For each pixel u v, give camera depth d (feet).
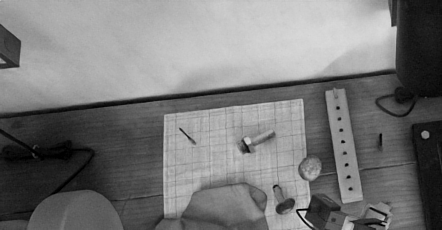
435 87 2.031
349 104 3.290
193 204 3.059
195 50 2.917
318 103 3.287
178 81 3.204
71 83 3.060
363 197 3.105
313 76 3.380
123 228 3.013
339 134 3.120
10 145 3.101
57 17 2.500
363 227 2.155
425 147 3.089
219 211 3.048
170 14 2.595
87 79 3.043
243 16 2.691
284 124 3.234
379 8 2.791
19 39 2.616
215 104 3.268
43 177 3.095
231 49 2.957
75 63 2.876
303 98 3.295
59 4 2.418
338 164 3.061
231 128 3.210
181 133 3.199
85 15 2.514
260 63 3.141
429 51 1.785
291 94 3.302
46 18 2.496
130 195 3.075
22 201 3.048
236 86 3.362
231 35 2.831
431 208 2.975
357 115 3.268
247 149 3.076
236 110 3.247
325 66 3.282
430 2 1.597
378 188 3.125
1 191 3.063
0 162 3.117
